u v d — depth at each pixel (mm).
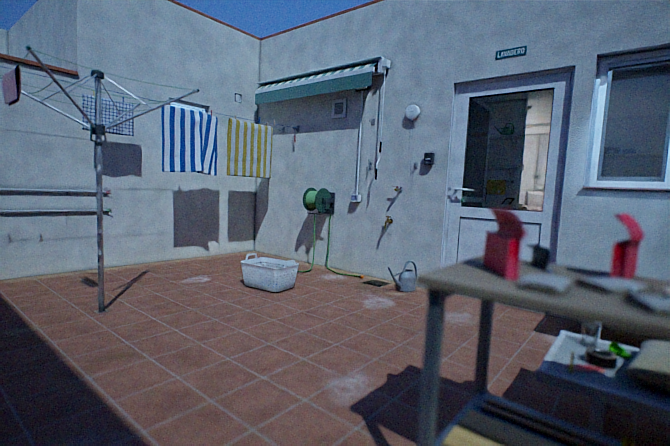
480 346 1489
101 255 2731
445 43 3726
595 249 3006
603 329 2908
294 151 5114
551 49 3151
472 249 3690
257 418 1592
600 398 1340
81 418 1534
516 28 3315
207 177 5016
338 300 3358
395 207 4150
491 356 2333
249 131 4763
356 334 2582
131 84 4183
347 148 4541
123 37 4077
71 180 3829
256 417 1599
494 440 1192
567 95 3131
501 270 1112
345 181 4578
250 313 2900
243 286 3666
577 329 2908
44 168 3648
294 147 5111
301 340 2433
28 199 3575
